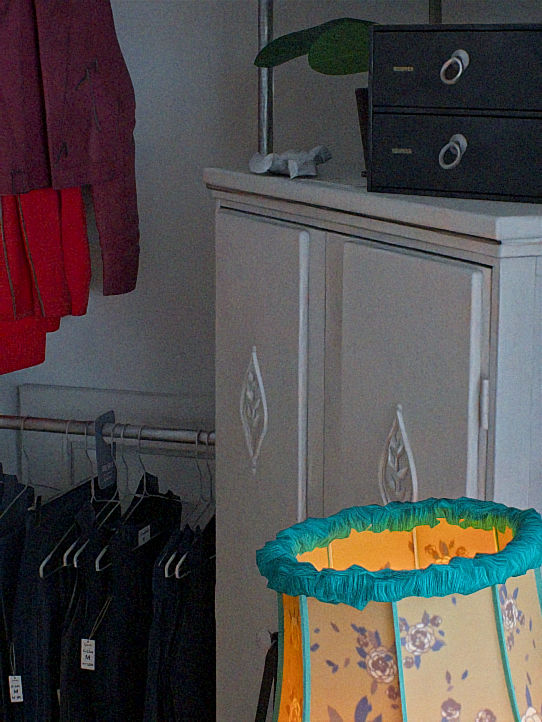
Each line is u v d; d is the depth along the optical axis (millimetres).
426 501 1859
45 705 3108
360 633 1631
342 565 1851
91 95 3198
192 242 3376
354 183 2374
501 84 2105
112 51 3217
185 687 2983
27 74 3103
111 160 3250
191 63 3310
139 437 3092
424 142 2193
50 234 3224
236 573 2755
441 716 1620
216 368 2771
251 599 2703
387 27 2207
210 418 3386
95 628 3054
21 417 3180
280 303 2512
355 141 3233
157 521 3205
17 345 3315
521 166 2103
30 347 3341
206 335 3402
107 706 3044
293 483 2516
